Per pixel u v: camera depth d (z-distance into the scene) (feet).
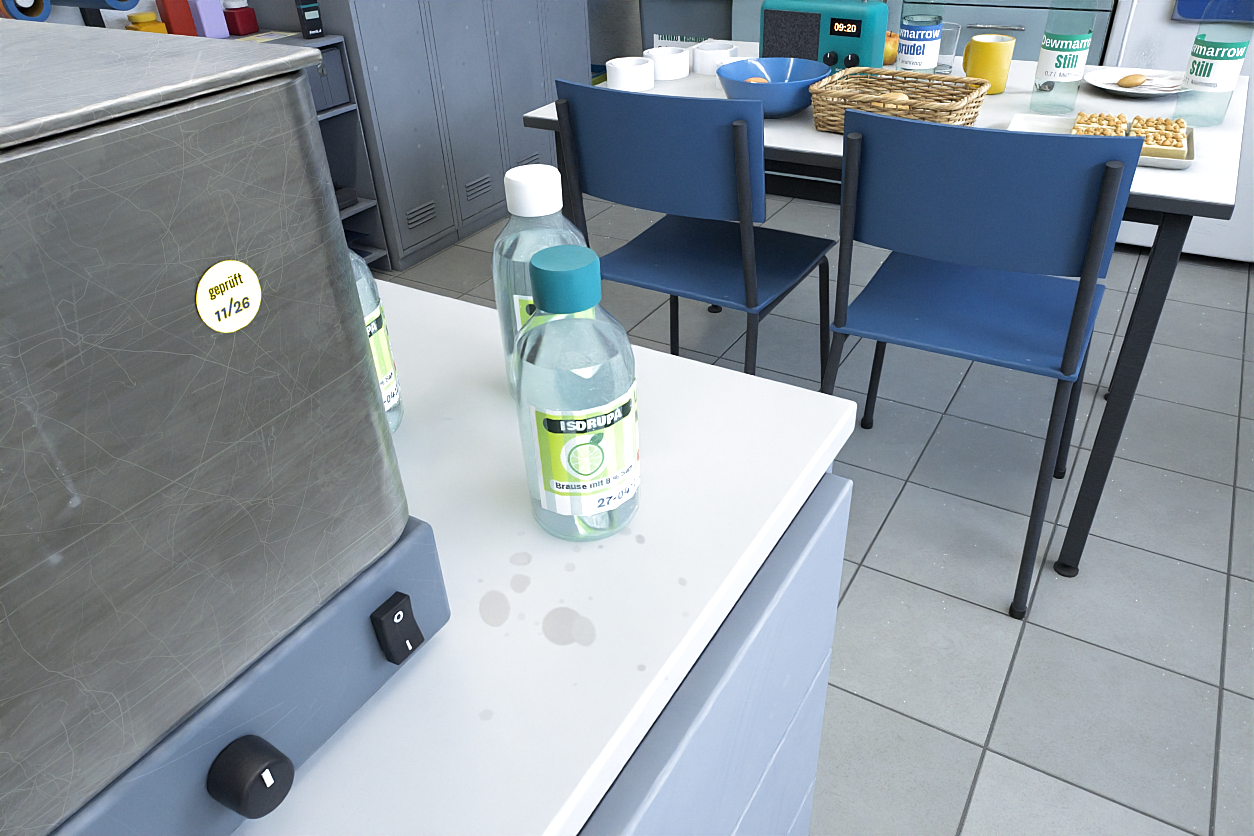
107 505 0.675
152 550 0.719
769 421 1.529
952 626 5.076
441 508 1.365
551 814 0.928
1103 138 3.756
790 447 1.461
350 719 1.040
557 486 1.221
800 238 6.145
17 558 0.626
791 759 1.764
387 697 1.065
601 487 1.225
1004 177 4.006
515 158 10.787
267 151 0.714
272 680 0.873
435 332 1.862
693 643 1.139
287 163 0.733
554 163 11.495
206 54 0.735
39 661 0.660
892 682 4.762
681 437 1.499
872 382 6.503
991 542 5.653
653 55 6.217
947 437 6.639
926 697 4.671
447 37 9.306
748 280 5.132
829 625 1.740
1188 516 5.783
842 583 5.402
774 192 11.209
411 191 9.439
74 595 0.671
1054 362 4.587
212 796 0.835
